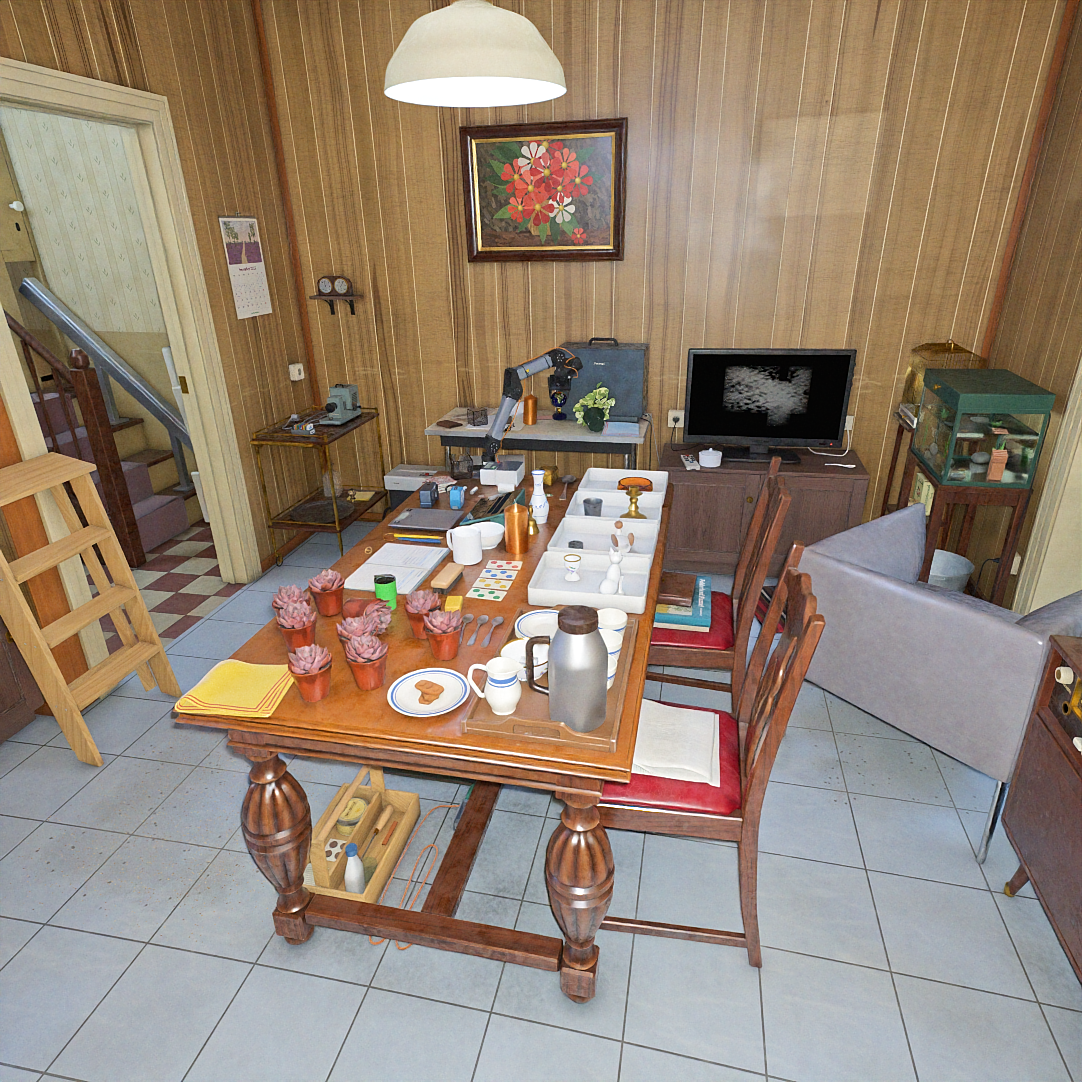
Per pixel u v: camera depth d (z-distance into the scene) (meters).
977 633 1.893
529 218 3.642
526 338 3.887
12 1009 1.764
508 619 1.818
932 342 3.475
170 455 4.593
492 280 3.810
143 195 3.094
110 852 2.179
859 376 3.600
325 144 3.735
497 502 2.483
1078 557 2.735
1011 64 3.034
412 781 2.409
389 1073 1.599
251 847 1.716
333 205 3.844
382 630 1.765
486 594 1.942
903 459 3.706
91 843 2.214
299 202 3.878
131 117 2.864
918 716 2.082
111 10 2.771
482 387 4.048
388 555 2.174
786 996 1.734
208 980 1.805
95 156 4.031
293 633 1.651
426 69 1.503
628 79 3.335
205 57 3.260
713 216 3.469
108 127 3.954
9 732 2.682
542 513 2.379
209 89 3.294
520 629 1.693
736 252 3.506
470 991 1.756
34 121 4.033
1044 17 2.961
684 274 3.594
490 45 1.486
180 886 2.059
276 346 3.896
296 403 4.119
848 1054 1.619
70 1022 1.729
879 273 3.412
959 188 3.225
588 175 3.504
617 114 3.396
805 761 2.460
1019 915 1.927
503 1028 1.677
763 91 3.242
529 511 2.303
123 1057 1.653
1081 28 2.869
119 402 4.616
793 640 1.592
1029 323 3.054
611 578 1.872
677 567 3.811
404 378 4.130
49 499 2.597
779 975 1.780
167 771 2.490
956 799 2.297
